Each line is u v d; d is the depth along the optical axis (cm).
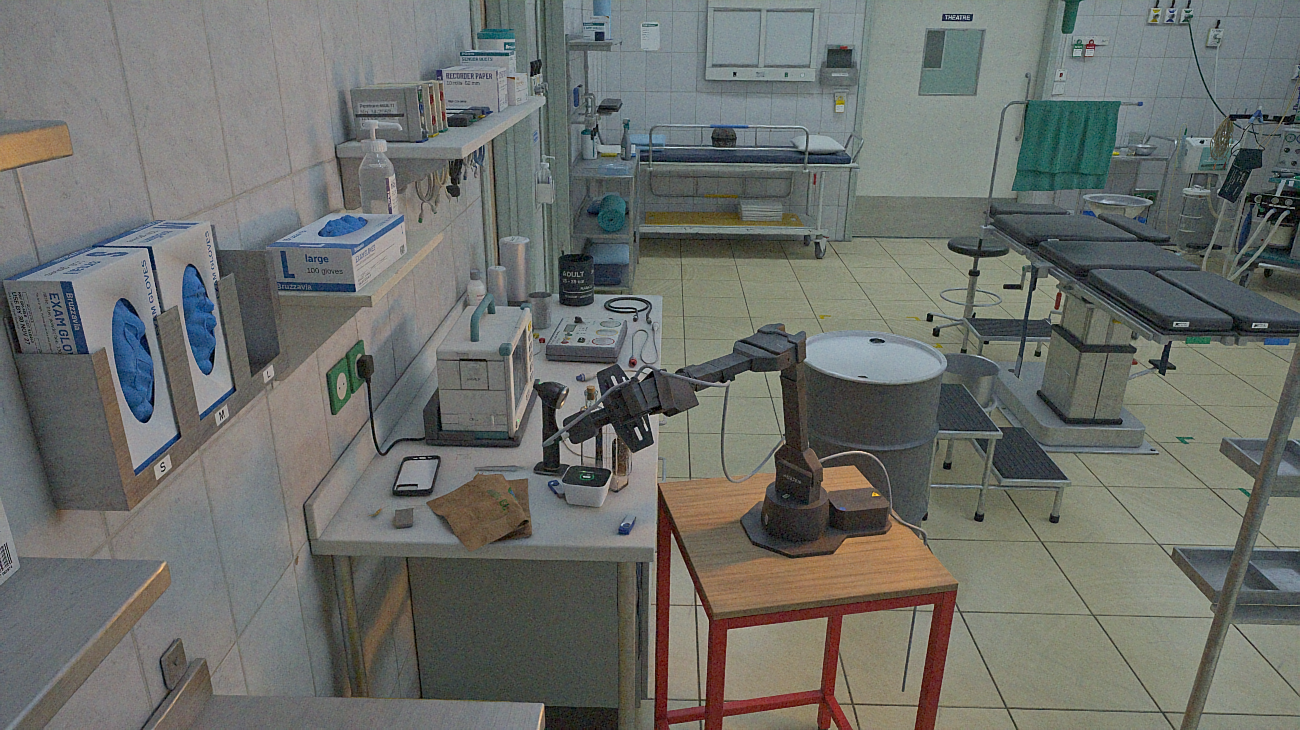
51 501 87.6
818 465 168.3
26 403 83.9
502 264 273.1
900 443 272.5
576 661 219.3
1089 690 246.0
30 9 83.6
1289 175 582.1
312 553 152.4
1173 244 399.9
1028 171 426.4
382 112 162.2
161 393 94.1
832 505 176.7
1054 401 397.7
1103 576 296.8
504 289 261.7
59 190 87.9
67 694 54.9
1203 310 294.4
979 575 296.7
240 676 127.8
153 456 92.9
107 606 60.6
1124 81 692.6
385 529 154.5
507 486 163.9
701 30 686.8
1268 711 239.1
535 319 253.7
